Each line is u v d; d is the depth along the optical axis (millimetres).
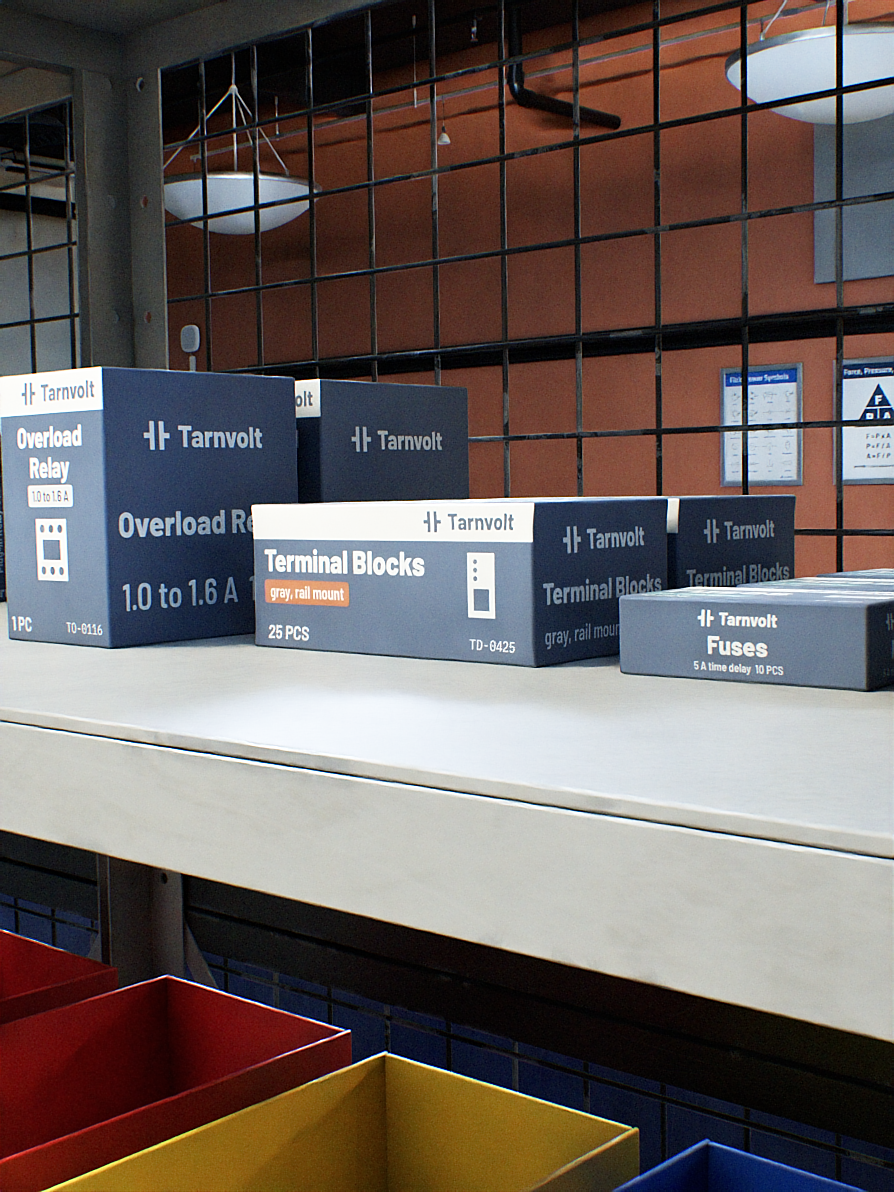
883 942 236
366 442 623
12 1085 758
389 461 633
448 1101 683
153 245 1045
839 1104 748
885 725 337
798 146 8465
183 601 555
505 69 9771
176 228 11996
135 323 1063
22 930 1927
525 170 9715
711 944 256
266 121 984
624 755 305
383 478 631
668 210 9040
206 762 340
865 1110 739
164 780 350
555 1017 862
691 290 8970
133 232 1058
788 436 8607
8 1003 794
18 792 390
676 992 807
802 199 8469
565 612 466
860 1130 741
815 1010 244
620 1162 610
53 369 11916
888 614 398
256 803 330
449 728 344
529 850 281
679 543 515
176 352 12089
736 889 252
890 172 8072
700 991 258
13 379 561
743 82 762
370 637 498
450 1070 935
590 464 9523
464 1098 676
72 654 517
